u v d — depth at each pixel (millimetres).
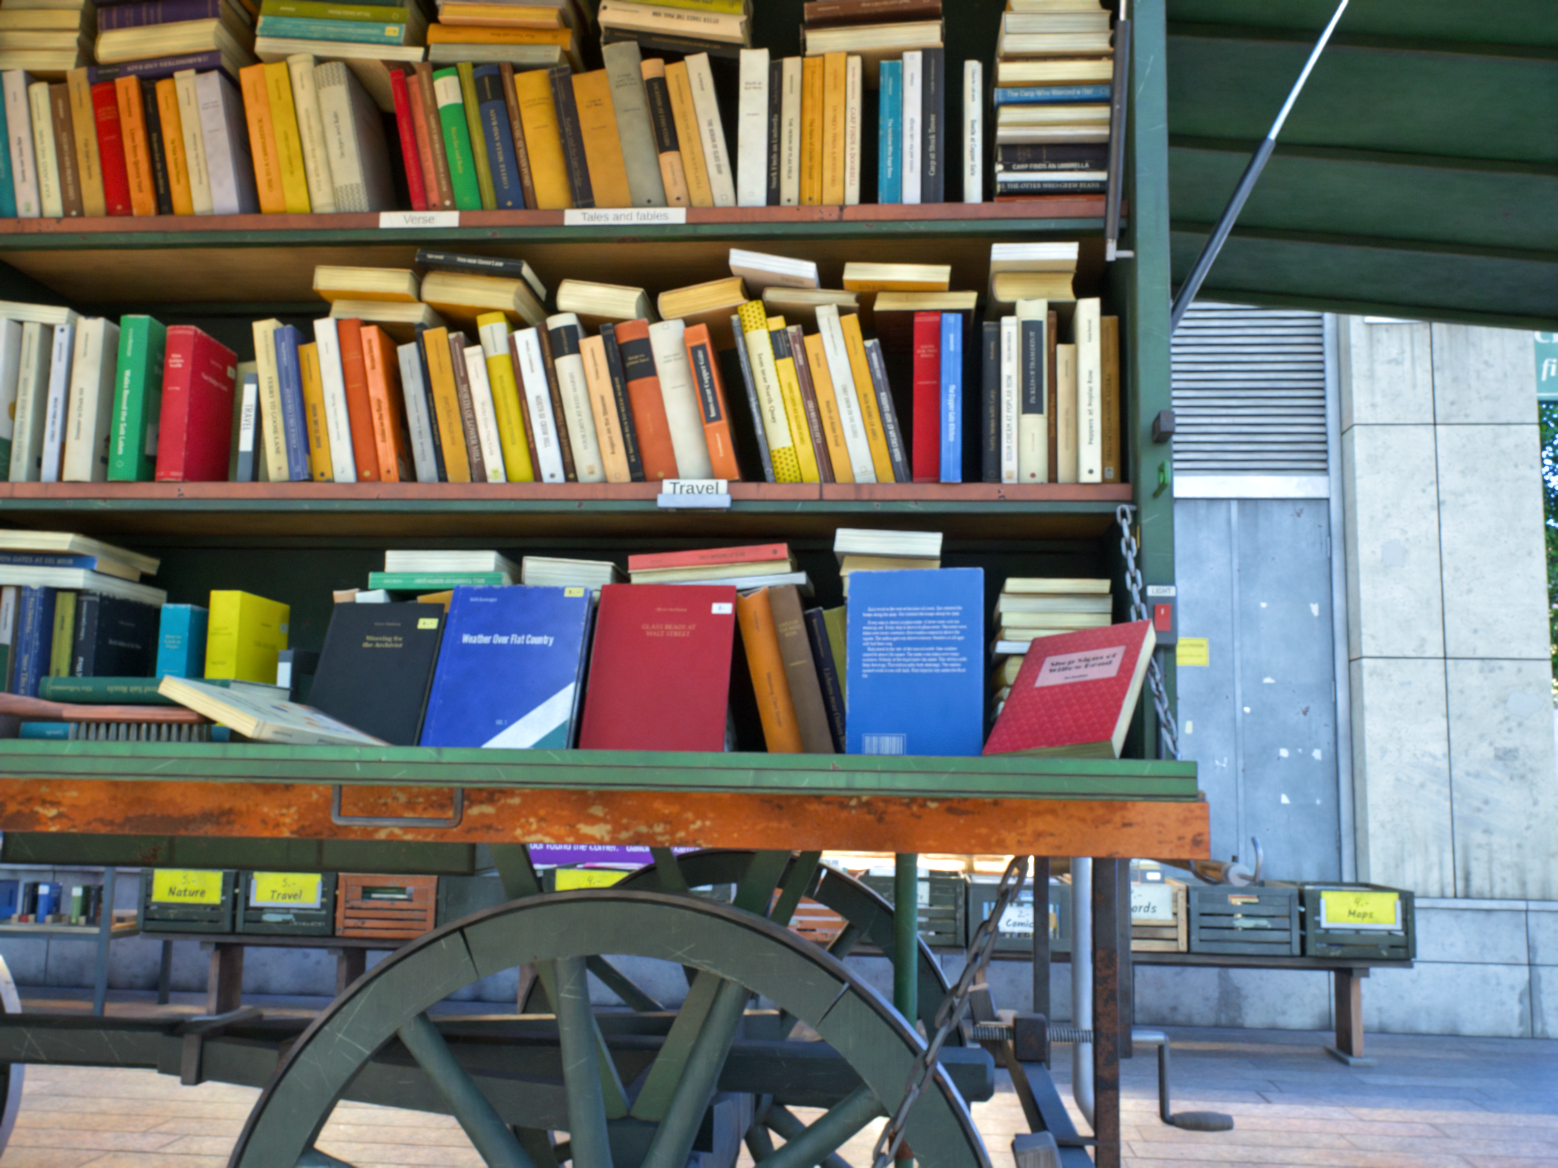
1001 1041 2791
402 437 1829
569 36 1857
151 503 1778
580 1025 1690
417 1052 1701
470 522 1912
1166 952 5940
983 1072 2240
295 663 1766
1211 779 7138
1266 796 7103
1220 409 7400
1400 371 7110
